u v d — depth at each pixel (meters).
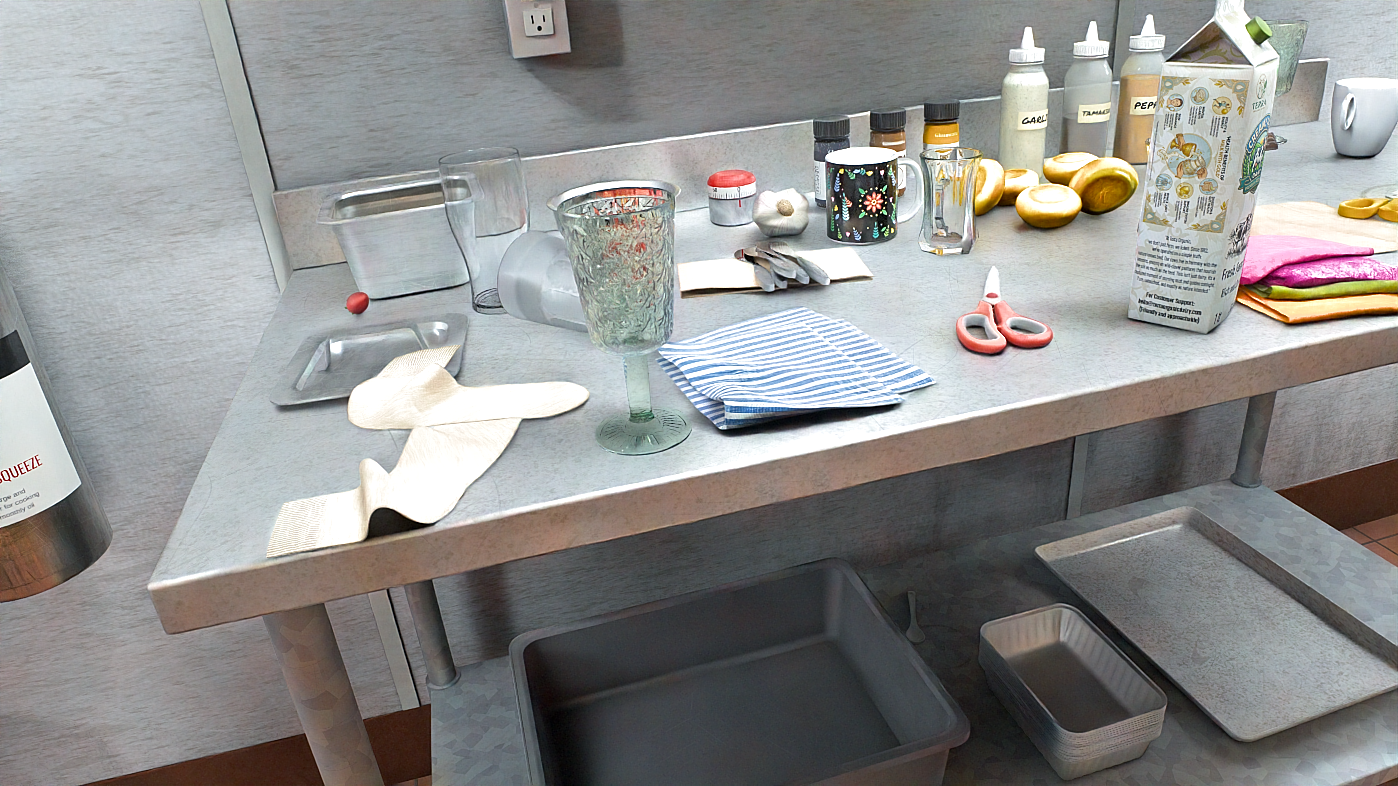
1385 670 1.233
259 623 1.341
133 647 1.303
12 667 1.266
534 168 1.170
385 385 0.758
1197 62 0.676
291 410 0.755
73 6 0.984
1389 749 1.116
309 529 0.579
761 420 0.647
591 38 1.143
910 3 1.231
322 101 1.090
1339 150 1.243
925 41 1.258
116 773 1.377
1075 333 0.766
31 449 1.002
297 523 0.587
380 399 0.749
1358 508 1.909
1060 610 1.271
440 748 1.259
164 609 0.548
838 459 0.635
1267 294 0.784
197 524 0.600
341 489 0.628
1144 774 1.121
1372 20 1.437
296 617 0.619
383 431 0.705
